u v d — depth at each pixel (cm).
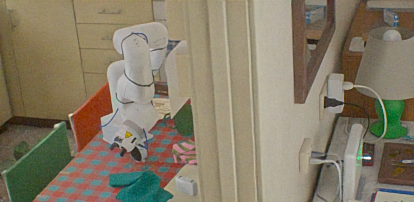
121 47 202.4
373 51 200.3
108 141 233.9
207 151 123.0
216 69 114.4
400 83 197.9
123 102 210.8
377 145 207.1
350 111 232.4
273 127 134.6
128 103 211.2
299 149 165.4
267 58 125.9
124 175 212.0
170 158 220.5
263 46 117.0
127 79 203.9
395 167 193.0
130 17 367.9
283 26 138.3
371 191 183.5
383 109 198.6
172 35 125.7
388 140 209.4
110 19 372.2
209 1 109.7
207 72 116.4
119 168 216.8
